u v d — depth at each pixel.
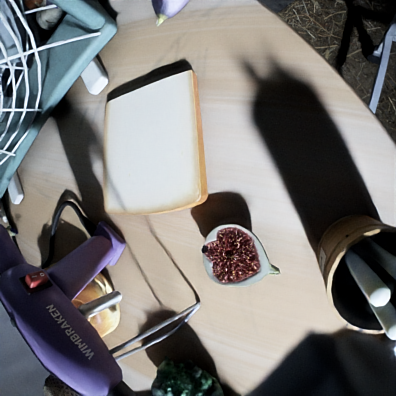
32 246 0.355
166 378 0.213
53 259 0.329
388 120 0.709
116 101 0.251
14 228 0.382
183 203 0.214
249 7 0.198
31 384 0.323
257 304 0.208
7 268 0.150
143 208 0.232
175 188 0.218
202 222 0.227
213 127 0.219
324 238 0.169
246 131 0.207
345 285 0.173
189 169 0.212
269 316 0.203
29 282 0.139
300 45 0.182
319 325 0.185
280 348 0.199
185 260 0.236
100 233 0.266
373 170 0.165
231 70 0.210
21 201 0.365
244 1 0.199
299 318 0.192
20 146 0.301
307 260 0.189
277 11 0.841
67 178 0.305
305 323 0.190
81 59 0.245
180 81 0.216
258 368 0.208
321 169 0.183
